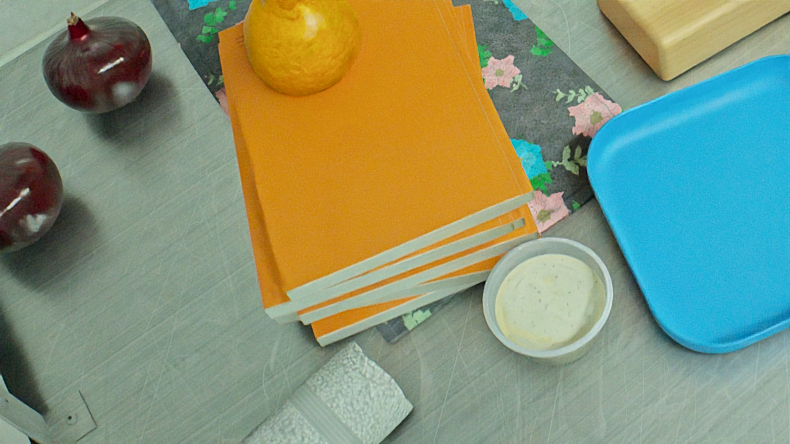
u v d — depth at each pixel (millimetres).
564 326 593
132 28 723
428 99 636
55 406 595
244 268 655
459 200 589
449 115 627
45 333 628
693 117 706
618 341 617
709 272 639
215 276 652
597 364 609
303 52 601
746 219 660
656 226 659
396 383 605
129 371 611
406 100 636
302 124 631
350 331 617
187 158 709
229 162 706
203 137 720
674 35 703
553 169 689
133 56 709
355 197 595
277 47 598
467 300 637
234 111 656
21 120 735
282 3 595
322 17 606
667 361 608
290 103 641
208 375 609
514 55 749
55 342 624
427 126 623
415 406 596
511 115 717
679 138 697
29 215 632
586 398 596
